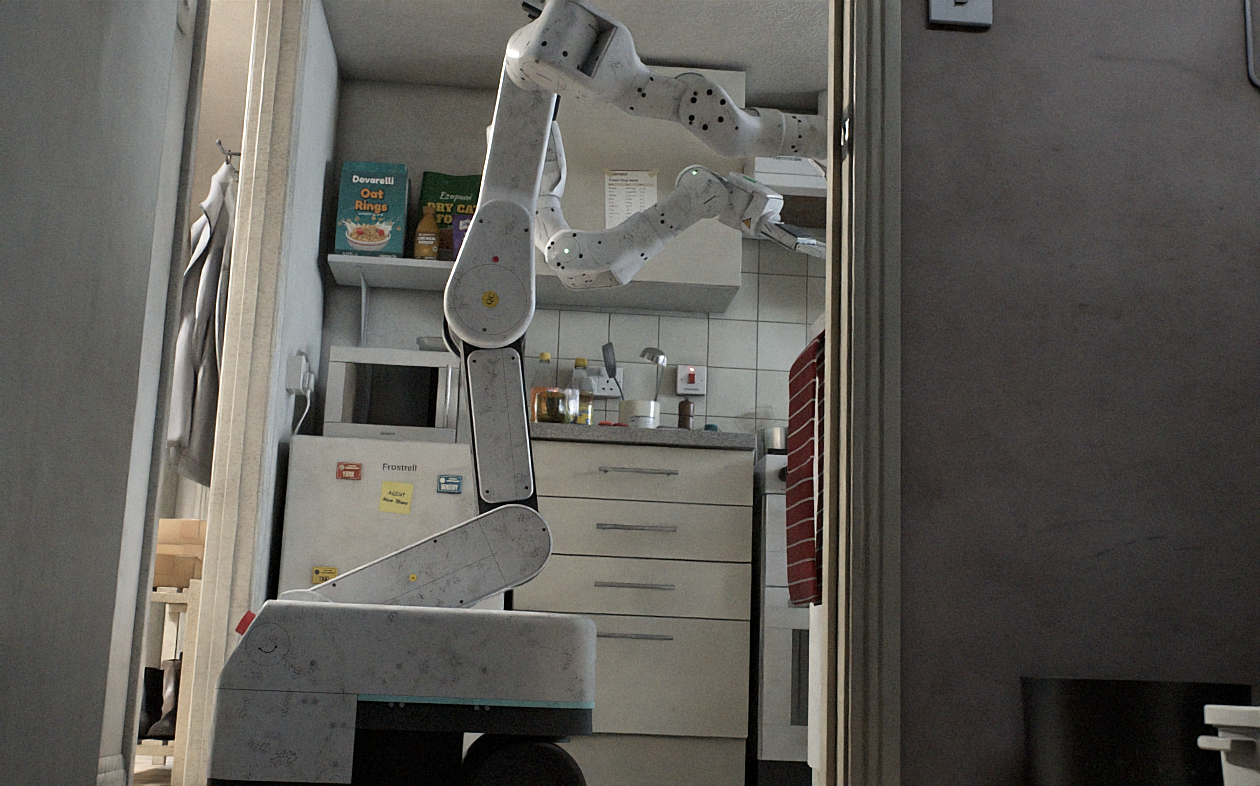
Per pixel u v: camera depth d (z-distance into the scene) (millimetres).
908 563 1762
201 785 3135
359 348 3763
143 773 3581
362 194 4060
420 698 2164
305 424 3968
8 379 1210
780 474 3584
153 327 2267
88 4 1390
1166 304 1851
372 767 2265
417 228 4071
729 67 4153
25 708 1325
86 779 1586
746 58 4089
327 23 3975
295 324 3698
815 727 2323
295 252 3636
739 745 3539
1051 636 1758
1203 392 1832
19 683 1300
